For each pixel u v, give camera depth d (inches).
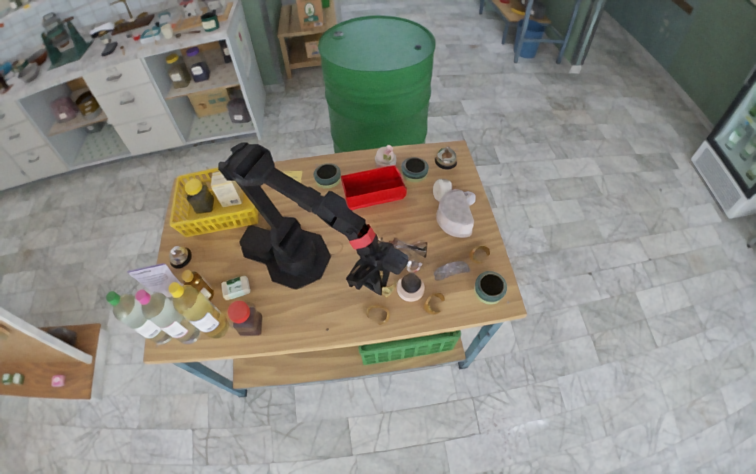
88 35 81.17
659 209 90.60
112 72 74.44
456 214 46.68
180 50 95.75
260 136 103.31
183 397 66.24
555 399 66.10
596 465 58.68
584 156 100.60
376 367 62.91
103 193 94.89
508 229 87.15
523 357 70.91
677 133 108.44
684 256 82.51
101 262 82.54
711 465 55.30
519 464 59.98
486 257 47.20
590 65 127.88
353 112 72.25
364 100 68.88
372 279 35.98
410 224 49.93
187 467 59.01
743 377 64.51
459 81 118.48
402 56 66.29
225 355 40.43
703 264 81.10
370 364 63.19
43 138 83.52
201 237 49.03
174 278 41.20
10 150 82.30
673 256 82.57
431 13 146.40
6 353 57.31
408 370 70.11
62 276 80.15
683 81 117.16
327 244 48.36
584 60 119.30
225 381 58.34
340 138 81.61
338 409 66.12
